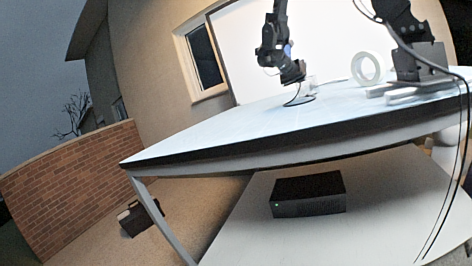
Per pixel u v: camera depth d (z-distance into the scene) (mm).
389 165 883
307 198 789
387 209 590
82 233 1386
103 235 1358
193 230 1307
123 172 2352
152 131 2592
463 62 951
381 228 515
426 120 157
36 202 870
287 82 549
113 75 3612
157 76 2178
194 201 1819
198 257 982
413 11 729
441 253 181
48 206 1035
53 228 987
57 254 841
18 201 583
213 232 1230
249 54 1317
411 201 525
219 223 1330
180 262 950
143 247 1148
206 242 1128
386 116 182
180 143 464
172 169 392
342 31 982
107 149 2161
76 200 1484
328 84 927
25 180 785
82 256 938
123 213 1385
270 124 332
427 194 479
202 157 326
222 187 1976
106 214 1866
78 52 3836
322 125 225
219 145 302
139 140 2775
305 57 1165
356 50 989
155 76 2194
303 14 1047
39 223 803
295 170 1378
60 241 1004
